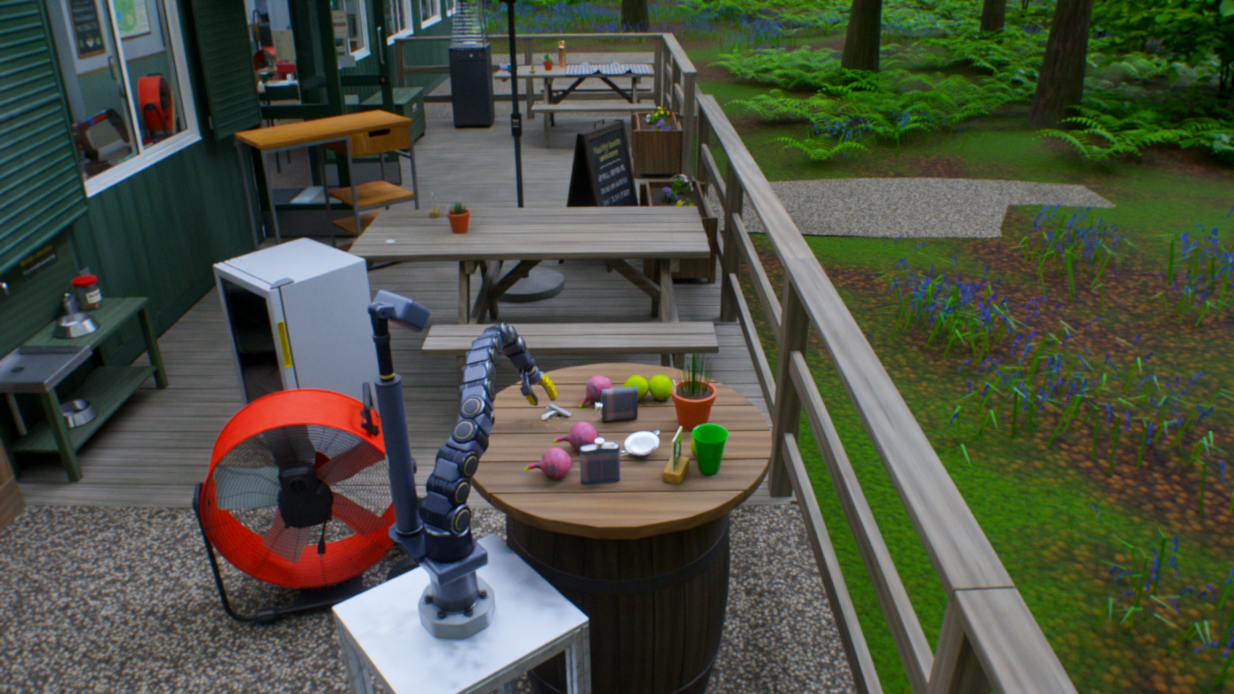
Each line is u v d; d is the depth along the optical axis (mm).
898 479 1855
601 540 2050
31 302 3773
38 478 3608
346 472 2783
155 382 4424
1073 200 7055
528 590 1938
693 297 5426
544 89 9234
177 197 5183
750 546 3226
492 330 2018
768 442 2190
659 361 4623
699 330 3909
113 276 4492
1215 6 9884
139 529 3301
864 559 2250
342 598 2896
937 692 1642
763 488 3564
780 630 2827
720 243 5418
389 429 1694
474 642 1791
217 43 5447
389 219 4483
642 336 3854
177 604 2921
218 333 4980
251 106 5907
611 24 20039
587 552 2065
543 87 10172
